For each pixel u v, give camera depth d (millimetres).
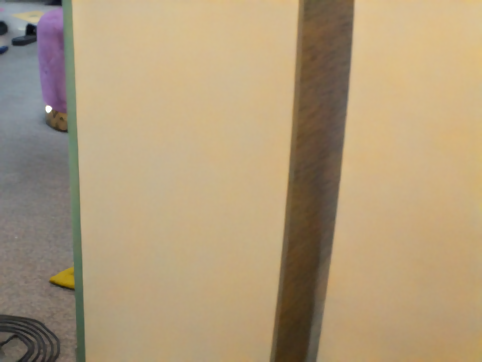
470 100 764
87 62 1058
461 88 766
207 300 1077
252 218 975
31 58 3553
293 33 838
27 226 2043
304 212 987
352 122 873
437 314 885
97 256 1192
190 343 1130
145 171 1065
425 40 774
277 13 842
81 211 1178
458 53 753
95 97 1073
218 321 1078
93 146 1111
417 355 924
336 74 952
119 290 1188
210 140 973
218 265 1041
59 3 4709
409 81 805
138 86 1016
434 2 750
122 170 1092
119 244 1151
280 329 1038
